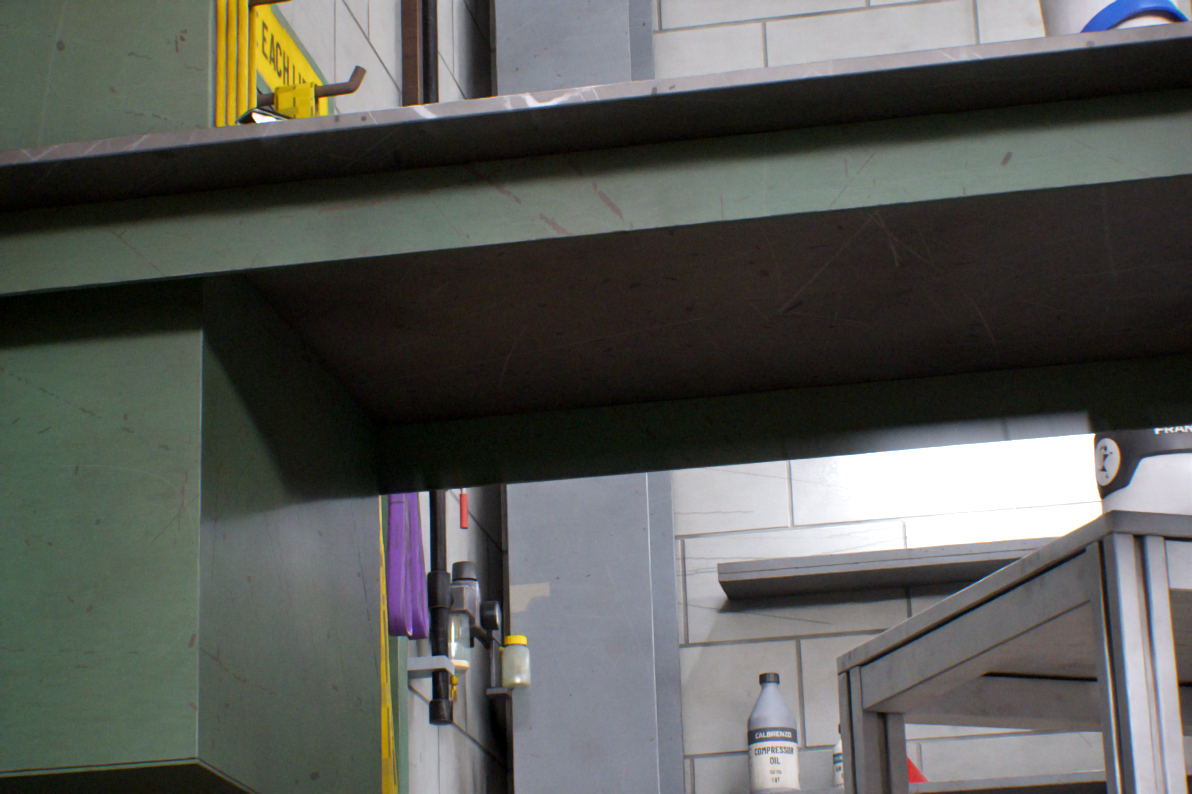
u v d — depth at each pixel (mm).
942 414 1977
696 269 1775
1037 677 2400
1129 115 1539
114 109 1607
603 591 4980
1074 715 2391
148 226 1628
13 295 1636
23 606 1630
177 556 1622
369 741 1950
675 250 1743
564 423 2026
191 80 1604
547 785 4895
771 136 1574
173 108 1600
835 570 5081
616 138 1578
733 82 1520
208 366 1666
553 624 4979
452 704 4490
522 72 5311
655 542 5291
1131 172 1529
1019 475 5215
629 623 4954
